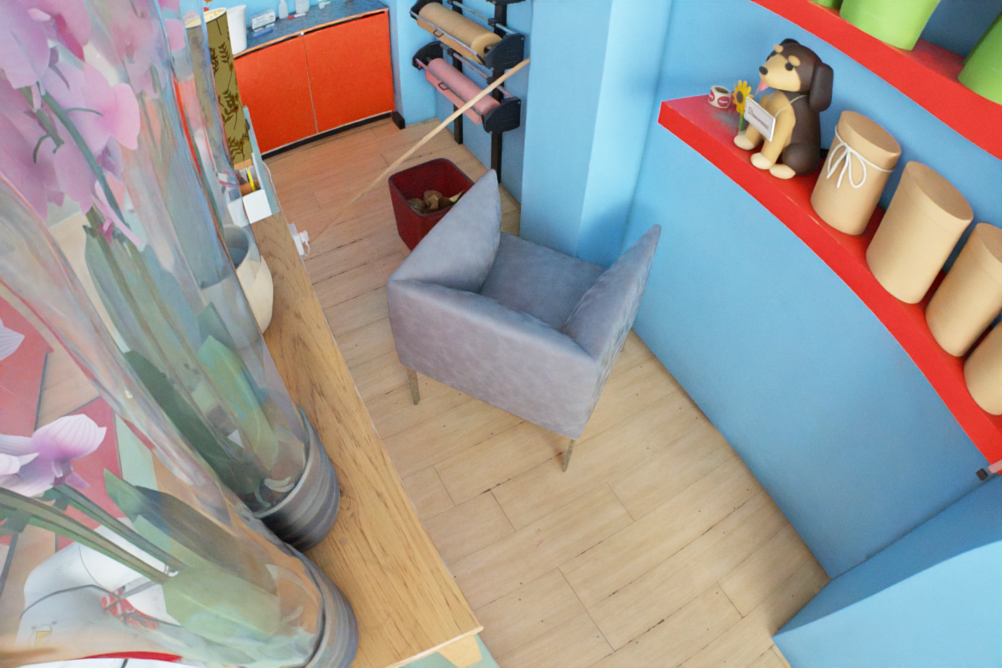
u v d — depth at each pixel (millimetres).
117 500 219
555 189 2128
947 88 611
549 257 2073
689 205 1843
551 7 1609
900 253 865
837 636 1255
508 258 2067
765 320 1723
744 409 1991
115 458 1900
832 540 1711
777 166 1129
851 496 1569
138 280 328
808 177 1158
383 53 3146
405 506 496
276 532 396
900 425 1294
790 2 809
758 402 1902
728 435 2142
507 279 1987
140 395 280
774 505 1981
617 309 1614
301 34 2731
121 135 175
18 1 118
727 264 1791
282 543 352
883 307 953
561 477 2049
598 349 1520
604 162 1876
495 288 1966
